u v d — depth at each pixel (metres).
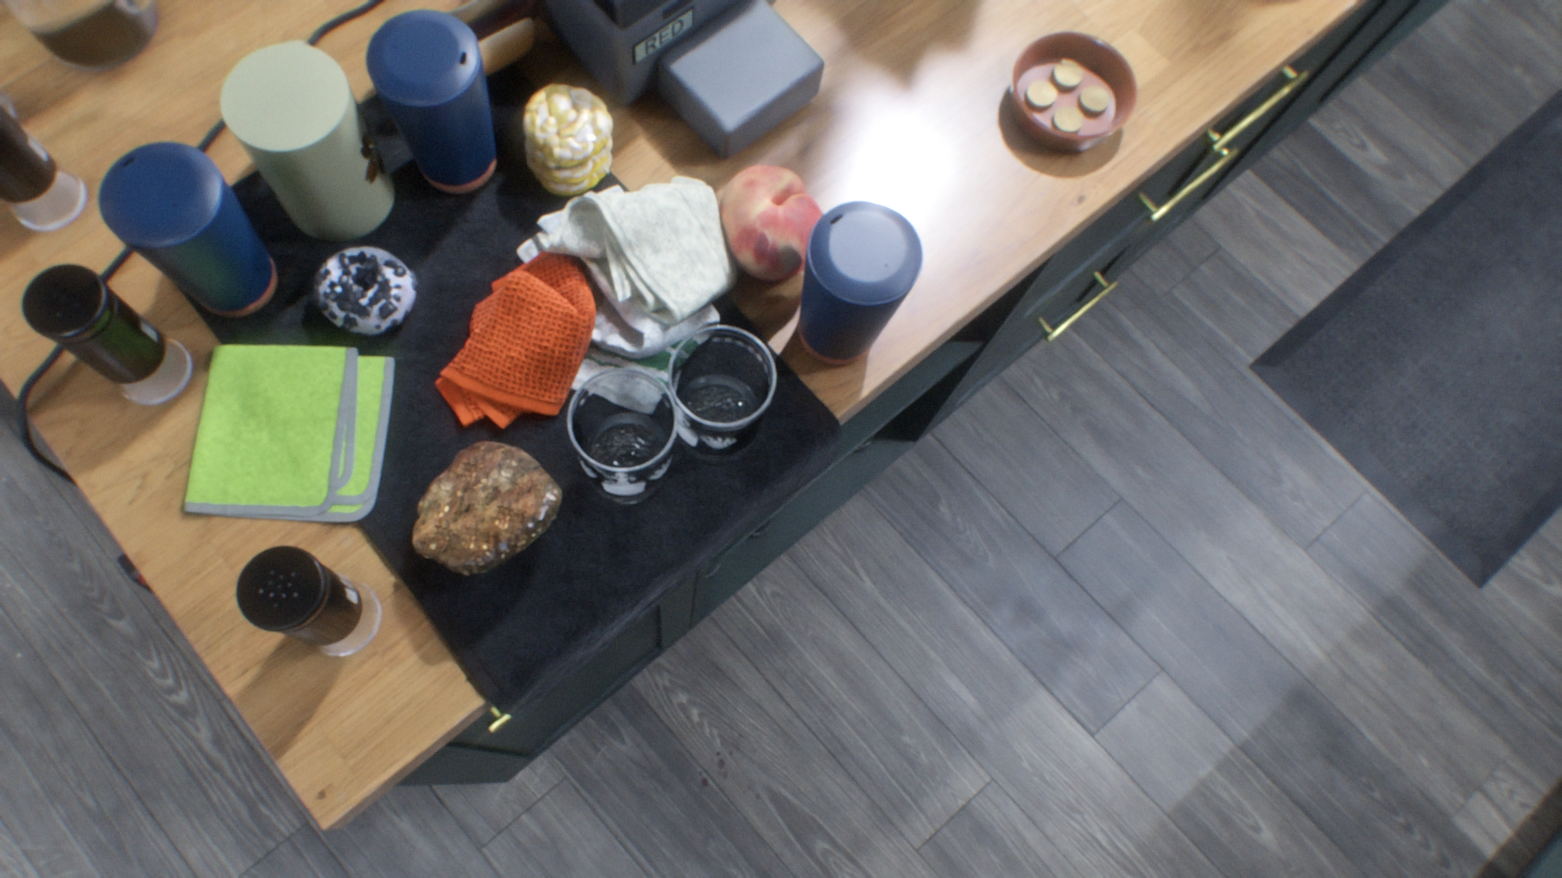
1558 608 1.771
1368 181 1.996
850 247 0.683
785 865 1.602
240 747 1.617
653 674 1.675
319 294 0.770
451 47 0.708
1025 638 1.718
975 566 1.749
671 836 1.606
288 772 0.702
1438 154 2.020
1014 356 1.682
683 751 1.643
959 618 1.723
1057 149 0.863
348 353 0.777
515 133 0.846
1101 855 1.625
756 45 0.824
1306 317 1.906
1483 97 2.063
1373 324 1.898
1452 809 1.668
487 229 0.820
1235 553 1.775
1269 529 1.789
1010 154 0.864
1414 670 1.730
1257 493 1.807
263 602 0.614
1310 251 1.948
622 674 1.498
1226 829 1.645
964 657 1.704
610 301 0.774
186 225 0.665
